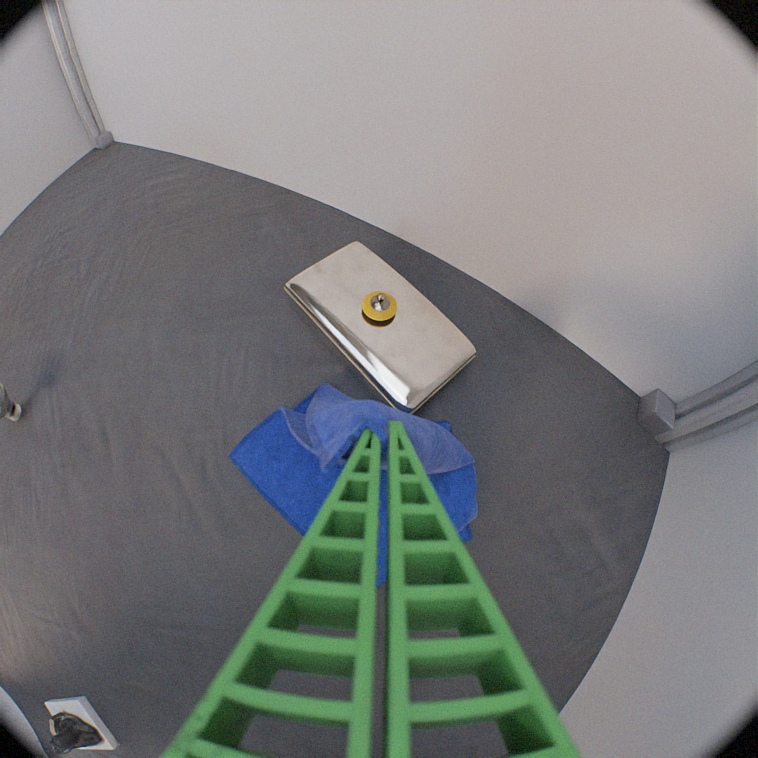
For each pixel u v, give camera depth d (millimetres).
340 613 51
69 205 394
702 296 184
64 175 446
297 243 360
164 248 349
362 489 81
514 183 236
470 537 254
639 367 295
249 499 254
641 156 144
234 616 213
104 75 292
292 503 253
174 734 143
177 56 238
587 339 321
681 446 275
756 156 69
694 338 216
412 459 88
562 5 83
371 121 254
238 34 196
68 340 291
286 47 203
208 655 193
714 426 223
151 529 231
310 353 308
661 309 227
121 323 305
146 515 236
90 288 321
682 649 120
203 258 345
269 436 266
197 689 175
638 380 308
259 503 253
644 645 162
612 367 324
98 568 206
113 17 159
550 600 234
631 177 163
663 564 212
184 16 173
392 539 61
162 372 288
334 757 159
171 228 364
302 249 357
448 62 168
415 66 184
